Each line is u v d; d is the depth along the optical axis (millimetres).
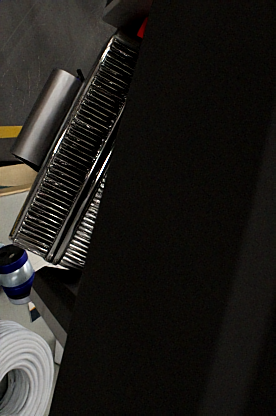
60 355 639
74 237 88
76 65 2124
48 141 95
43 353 533
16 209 548
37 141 93
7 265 472
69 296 81
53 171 84
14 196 543
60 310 80
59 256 88
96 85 83
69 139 83
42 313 91
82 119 83
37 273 103
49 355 543
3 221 527
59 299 82
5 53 1658
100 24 2300
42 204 85
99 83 83
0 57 1635
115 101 84
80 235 88
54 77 94
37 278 102
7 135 1713
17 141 93
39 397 524
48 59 1914
